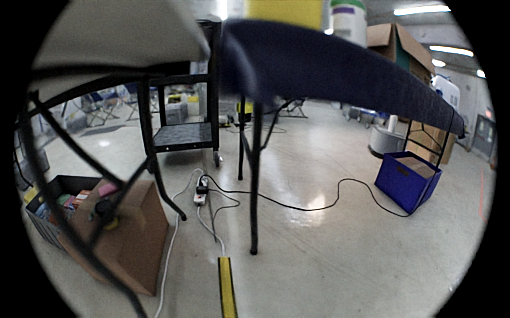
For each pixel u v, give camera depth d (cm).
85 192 53.6
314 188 102.9
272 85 28.2
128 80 45.1
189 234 64.5
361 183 107.7
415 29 257.6
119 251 26.2
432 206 71.1
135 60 31.2
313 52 27.2
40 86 11.9
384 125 375.9
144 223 43.6
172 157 134.4
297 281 46.4
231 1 436.6
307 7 26.4
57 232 23.5
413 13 197.1
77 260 22.6
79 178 54.1
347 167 131.6
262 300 39.7
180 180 103.6
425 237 49.9
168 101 233.6
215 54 92.3
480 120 220.7
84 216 31.1
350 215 77.8
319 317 31.6
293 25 24.2
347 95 31.2
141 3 7.8
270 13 26.7
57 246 26.9
